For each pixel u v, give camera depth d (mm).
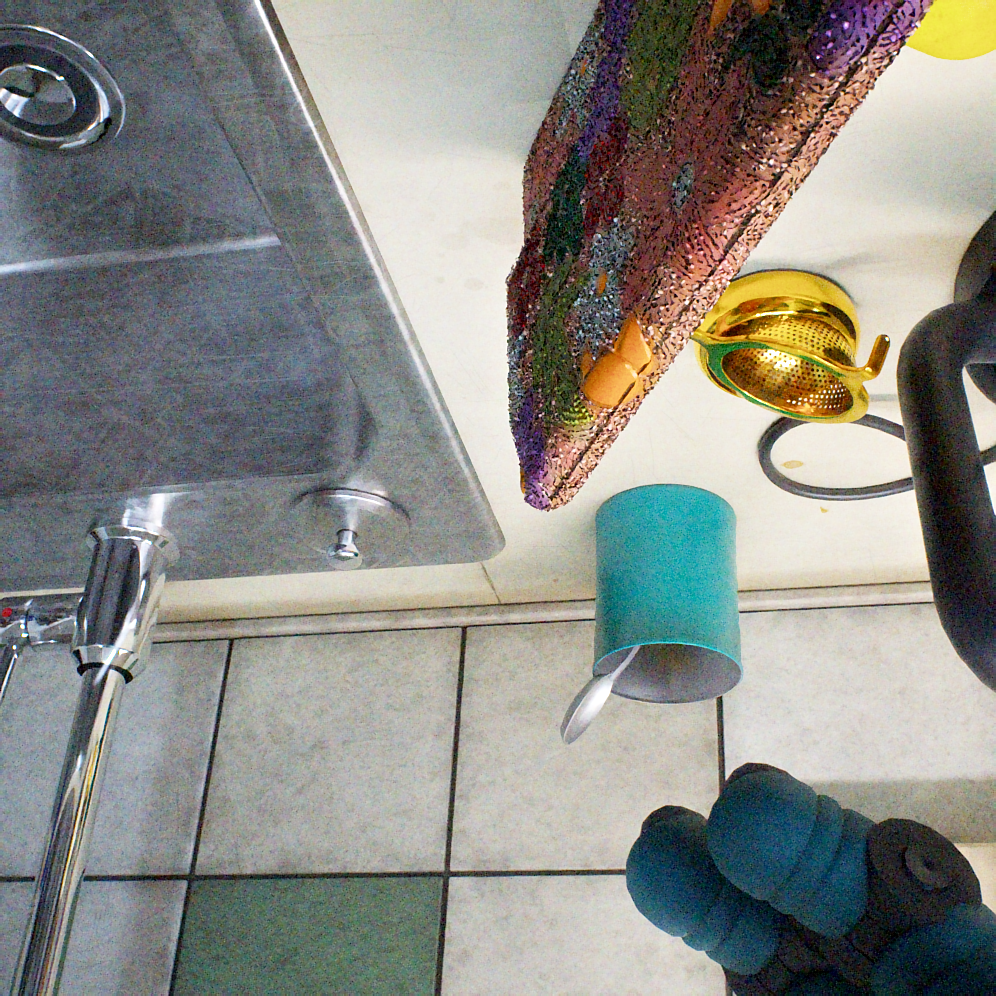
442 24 465
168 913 777
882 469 684
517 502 729
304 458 722
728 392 598
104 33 677
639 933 714
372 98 495
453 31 468
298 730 821
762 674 775
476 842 759
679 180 343
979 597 421
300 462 722
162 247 810
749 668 778
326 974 738
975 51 386
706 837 171
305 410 737
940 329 476
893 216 532
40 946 652
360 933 746
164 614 866
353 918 751
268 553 786
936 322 479
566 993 706
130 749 839
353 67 483
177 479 734
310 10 463
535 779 771
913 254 550
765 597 793
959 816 710
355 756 803
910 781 725
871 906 153
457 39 470
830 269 560
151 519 760
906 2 267
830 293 556
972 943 148
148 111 720
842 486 699
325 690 831
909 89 479
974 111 486
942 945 148
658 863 168
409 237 557
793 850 154
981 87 476
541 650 813
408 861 763
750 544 754
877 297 573
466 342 614
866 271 560
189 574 810
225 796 808
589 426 397
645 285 355
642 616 669
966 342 478
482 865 751
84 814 690
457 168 523
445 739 797
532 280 459
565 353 411
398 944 738
